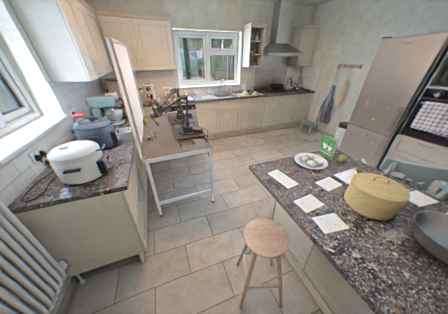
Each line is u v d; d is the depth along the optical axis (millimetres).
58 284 1258
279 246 1129
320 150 1625
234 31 3671
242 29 3707
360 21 3248
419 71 2168
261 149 3666
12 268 948
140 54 3047
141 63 3127
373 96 2628
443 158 2192
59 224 1201
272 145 3826
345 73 3625
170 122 2580
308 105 4551
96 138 1593
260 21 3757
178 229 1995
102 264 1501
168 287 1500
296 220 1000
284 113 4394
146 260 1694
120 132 2024
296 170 1405
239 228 2010
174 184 2683
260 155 3451
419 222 909
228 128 4047
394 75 2375
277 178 1314
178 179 2790
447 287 723
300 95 4306
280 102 4200
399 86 2347
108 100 2138
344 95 3705
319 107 4348
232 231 1975
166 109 2035
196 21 3367
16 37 1517
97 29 2602
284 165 1468
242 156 3416
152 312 1361
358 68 3371
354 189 1018
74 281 1527
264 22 3793
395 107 2418
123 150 1688
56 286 1209
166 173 2928
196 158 3348
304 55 4142
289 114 4464
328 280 1261
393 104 2432
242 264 1664
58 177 1319
